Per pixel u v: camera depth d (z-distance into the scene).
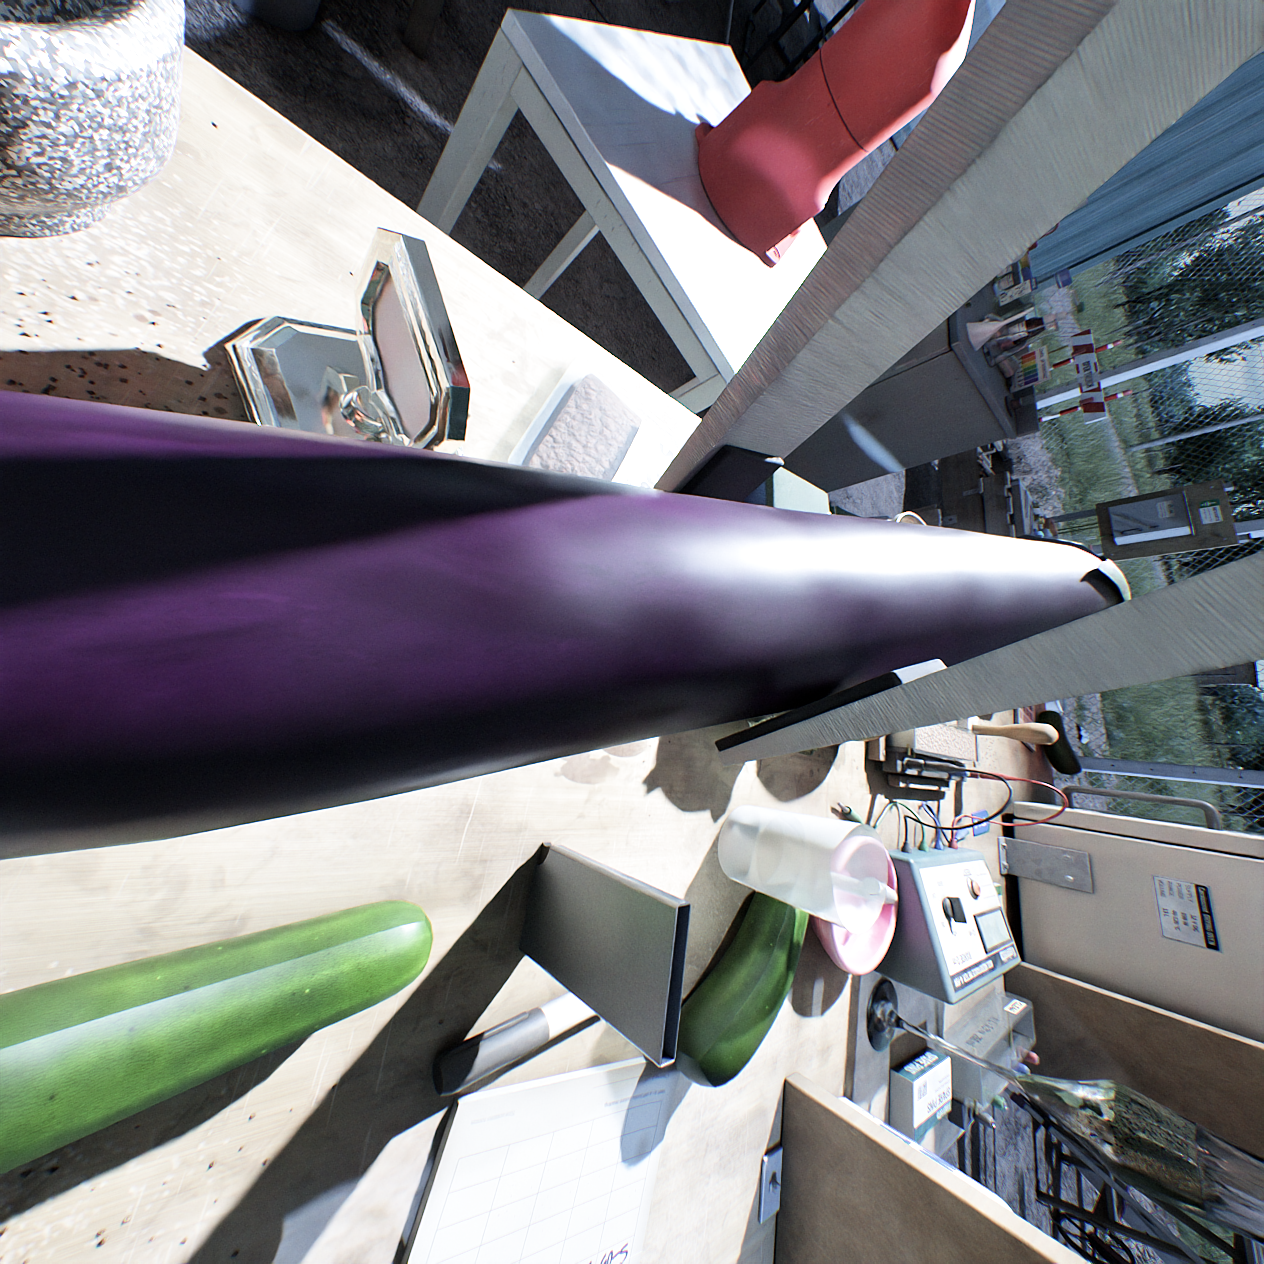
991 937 0.506
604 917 0.220
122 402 0.190
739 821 0.363
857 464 1.683
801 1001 0.398
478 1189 0.223
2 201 0.150
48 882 0.161
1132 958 0.635
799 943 0.340
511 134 1.388
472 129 0.493
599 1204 0.259
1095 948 0.661
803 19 3.050
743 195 0.558
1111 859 0.679
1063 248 4.666
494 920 0.251
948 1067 0.496
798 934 0.342
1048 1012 0.644
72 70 0.126
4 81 0.120
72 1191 0.155
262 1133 0.185
